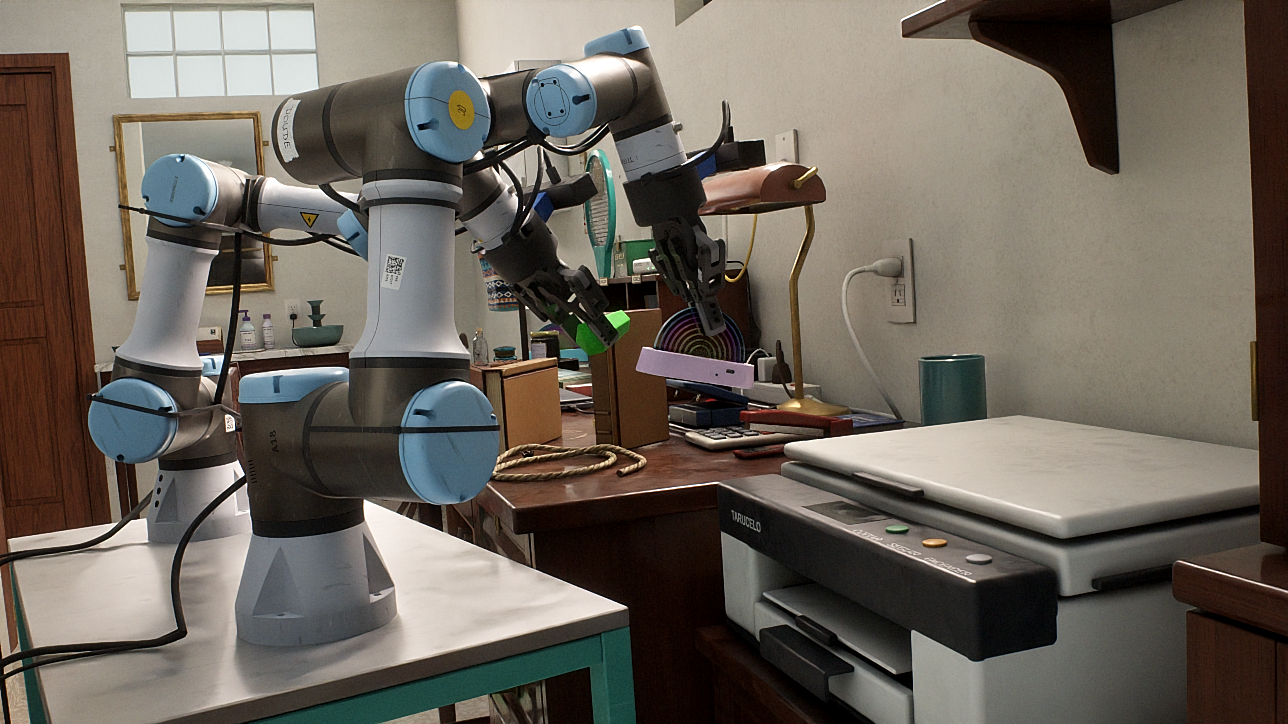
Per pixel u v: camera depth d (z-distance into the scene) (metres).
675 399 1.933
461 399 0.787
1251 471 0.792
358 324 4.864
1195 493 0.735
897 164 1.500
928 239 1.443
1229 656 0.559
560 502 1.080
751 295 2.017
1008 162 1.268
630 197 1.072
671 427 1.556
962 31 1.081
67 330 4.511
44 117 4.444
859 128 1.590
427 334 0.789
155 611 0.944
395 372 0.774
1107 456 0.895
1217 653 0.566
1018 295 1.272
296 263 4.770
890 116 1.506
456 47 4.939
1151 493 0.745
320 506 0.844
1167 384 1.060
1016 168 1.255
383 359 0.776
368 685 0.762
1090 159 1.094
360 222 1.109
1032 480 0.819
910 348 1.509
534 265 1.161
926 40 1.406
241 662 0.793
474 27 4.498
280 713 0.730
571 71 0.951
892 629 0.858
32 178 4.443
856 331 1.651
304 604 0.828
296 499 0.838
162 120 4.560
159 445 1.110
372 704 0.765
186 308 1.134
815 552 0.874
